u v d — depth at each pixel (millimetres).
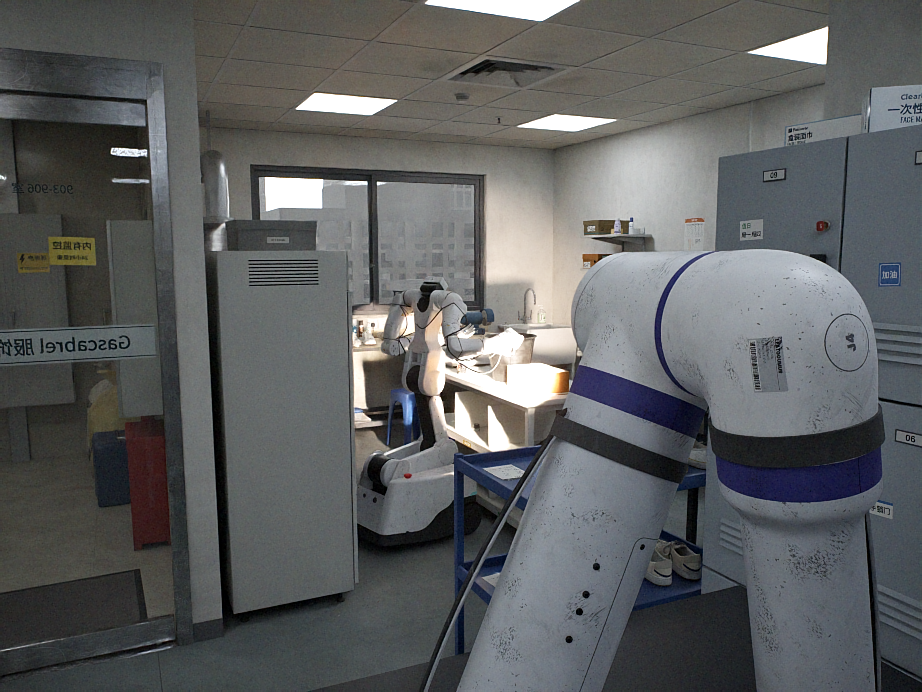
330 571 3207
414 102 5003
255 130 6051
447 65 4028
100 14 2554
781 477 498
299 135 6208
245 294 2920
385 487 3895
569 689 596
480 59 3887
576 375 653
